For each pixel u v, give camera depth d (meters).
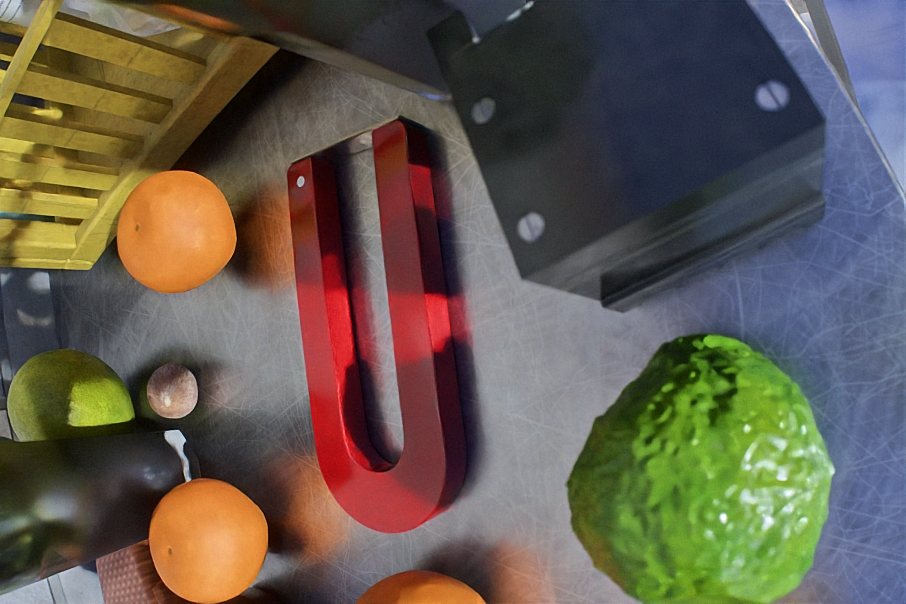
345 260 0.236
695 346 0.139
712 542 0.102
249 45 0.233
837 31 0.221
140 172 0.280
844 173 0.140
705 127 0.095
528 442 0.193
